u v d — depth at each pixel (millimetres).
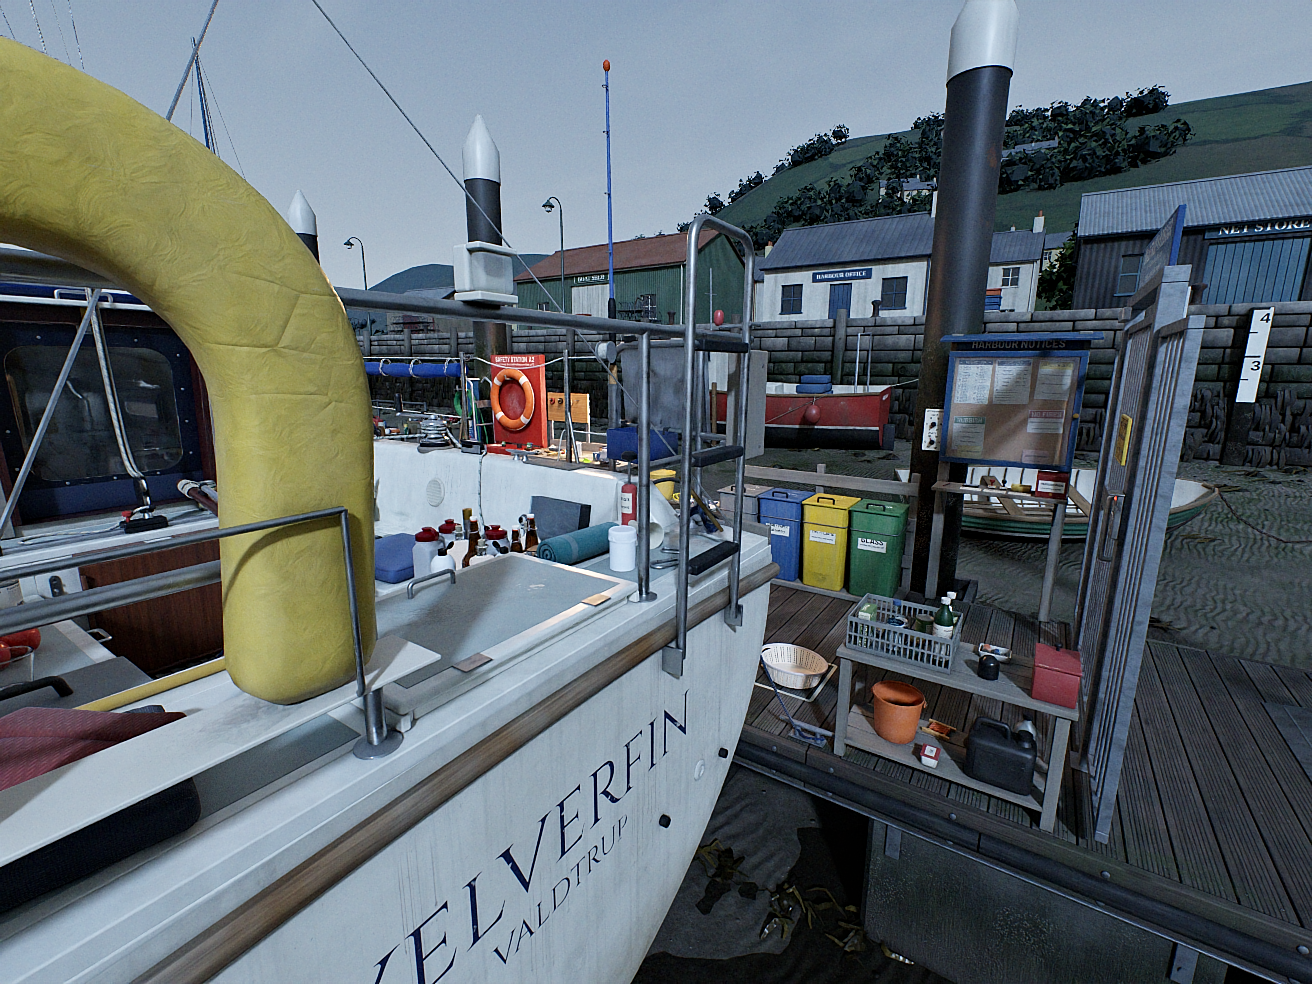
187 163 456
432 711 859
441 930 853
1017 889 2402
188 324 488
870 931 2806
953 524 4592
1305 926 1862
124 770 496
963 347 4088
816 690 3199
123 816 591
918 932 2672
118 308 2115
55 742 654
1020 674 2374
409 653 701
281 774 723
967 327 4287
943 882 2569
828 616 4158
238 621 545
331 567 582
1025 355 3833
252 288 501
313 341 546
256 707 588
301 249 534
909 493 4474
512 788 944
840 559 4451
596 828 1160
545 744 1000
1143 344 2694
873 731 2697
